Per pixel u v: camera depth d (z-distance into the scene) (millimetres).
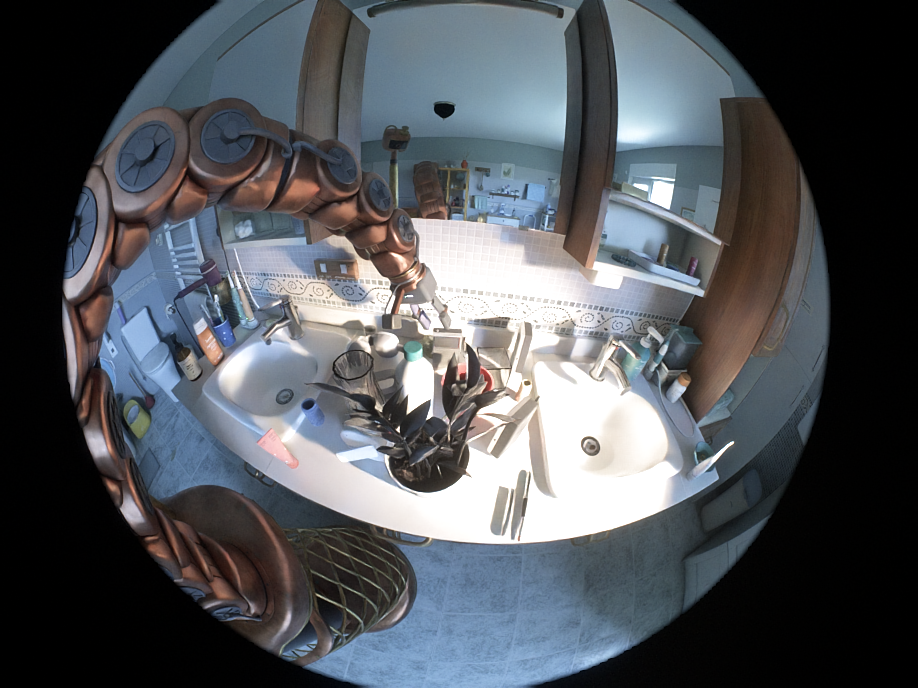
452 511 293
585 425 539
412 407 401
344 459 324
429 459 271
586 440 504
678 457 281
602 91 224
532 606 355
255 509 201
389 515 278
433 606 401
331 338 651
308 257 630
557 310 604
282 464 316
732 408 342
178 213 74
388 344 583
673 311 527
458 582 521
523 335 532
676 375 469
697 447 281
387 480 336
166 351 874
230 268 708
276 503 706
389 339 586
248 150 98
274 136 108
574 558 546
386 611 240
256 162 111
